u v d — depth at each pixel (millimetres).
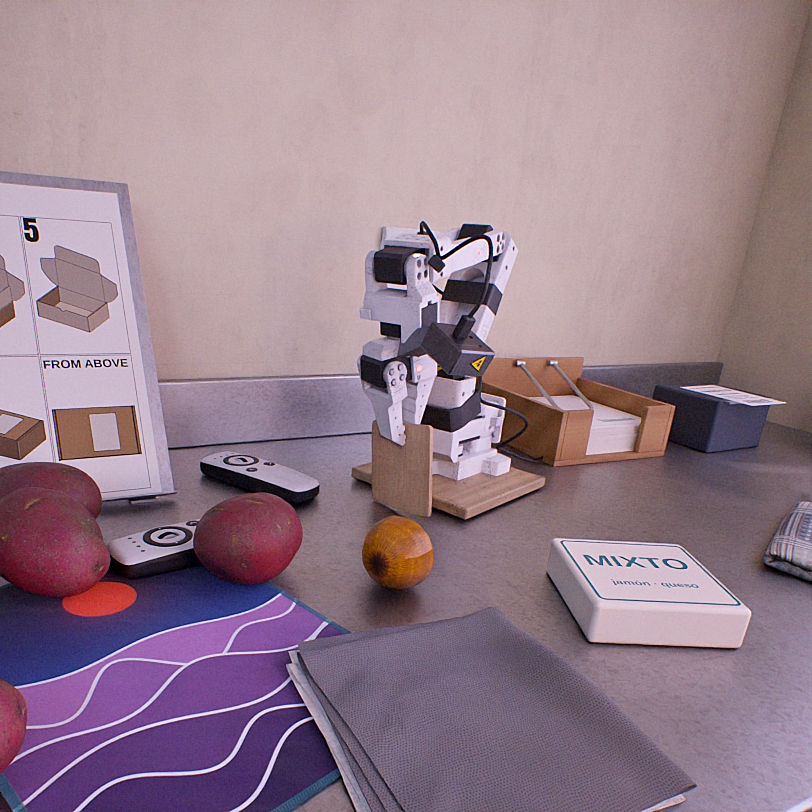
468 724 369
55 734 350
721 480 840
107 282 654
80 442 626
